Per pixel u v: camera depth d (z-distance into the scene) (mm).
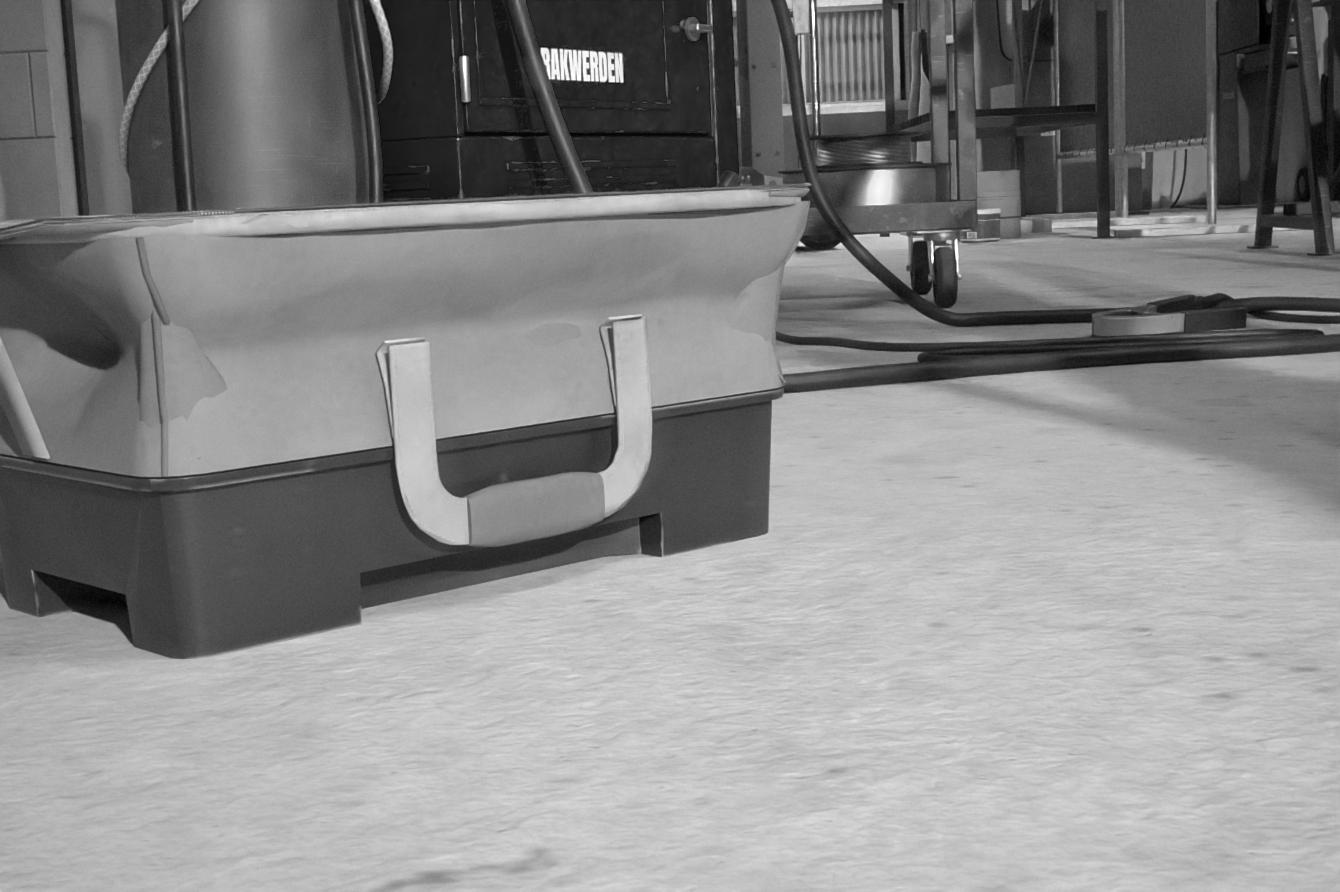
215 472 903
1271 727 724
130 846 648
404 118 1897
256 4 1705
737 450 1146
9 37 4455
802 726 754
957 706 773
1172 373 1979
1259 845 600
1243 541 1083
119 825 670
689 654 879
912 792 667
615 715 782
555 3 2001
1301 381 1855
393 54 1893
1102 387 1881
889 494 1300
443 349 996
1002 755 705
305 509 942
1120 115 7138
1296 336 2242
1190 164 9811
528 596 1022
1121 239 5792
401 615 990
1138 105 6874
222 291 883
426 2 1864
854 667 842
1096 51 5861
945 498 1273
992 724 745
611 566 1094
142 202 1764
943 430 1615
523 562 1082
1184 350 2087
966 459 1444
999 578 1014
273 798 693
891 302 3323
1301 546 1062
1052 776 678
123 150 1793
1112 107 7330
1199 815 630
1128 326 2437
